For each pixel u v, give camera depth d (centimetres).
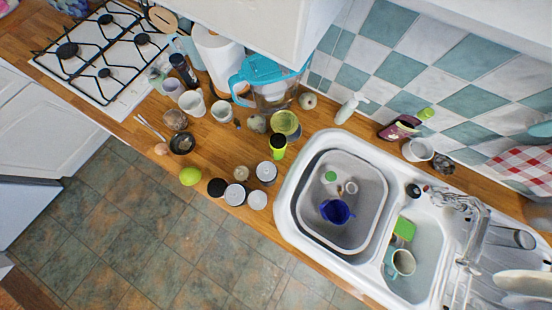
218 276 132.8
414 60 46.5
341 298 129.1
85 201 148.6
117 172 156.2
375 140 70.7
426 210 62.3
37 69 80.2
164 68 78.6
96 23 87.8
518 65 36.6
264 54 31.5
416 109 58.7
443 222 61.2
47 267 133.9
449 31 37.9
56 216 144.9
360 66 56.3
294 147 69.6
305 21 21.3
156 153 65.3
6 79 94.9
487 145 55.9
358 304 128.1
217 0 23.7
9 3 89.6
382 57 50.2
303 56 28.2
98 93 75.5
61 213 145.6
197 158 68.0
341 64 59.8
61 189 146.9
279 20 21.2
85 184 152.9
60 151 132.4
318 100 76.2
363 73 57.9
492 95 43.6
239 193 48.3
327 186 82.2
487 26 14.3
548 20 12.4
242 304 127.6
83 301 127.6
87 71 79.0
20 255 136.2
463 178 66.3
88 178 154.4
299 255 58.2
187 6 27.9
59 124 123.8
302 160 66.1
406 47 44.8
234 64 59.7
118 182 153.5
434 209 62.4
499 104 44.5
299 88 78.0
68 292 129.2
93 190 151.4
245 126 72.2
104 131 153.1
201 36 53.0
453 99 49.5
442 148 67.1
